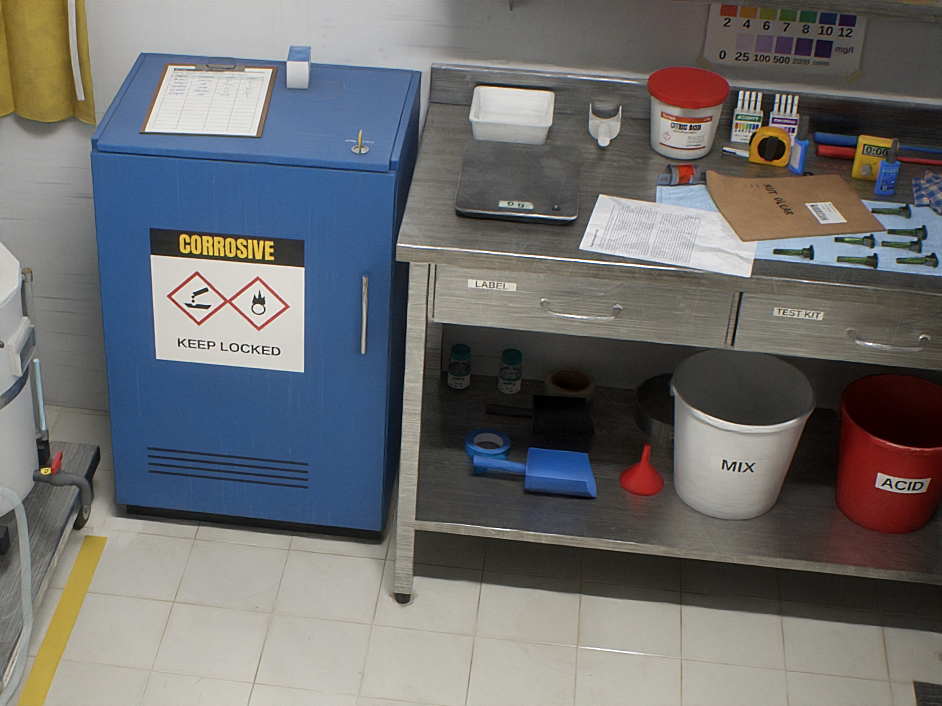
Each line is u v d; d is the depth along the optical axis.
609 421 3.718
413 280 3.129
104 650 3.505
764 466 3.350
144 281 3.410
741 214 3.122
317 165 3.188
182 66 3.500
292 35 3.492
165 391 3.564
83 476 3.684
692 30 3.332
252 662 3.473
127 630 3.550
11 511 3.594
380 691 3.405
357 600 3.615
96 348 4.053
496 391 3.810
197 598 3.625
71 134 3.720
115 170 3.270
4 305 3.252
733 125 3.343
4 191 3.837
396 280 3.386
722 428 3.298
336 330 3.400
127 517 3.838
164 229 3.329
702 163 3.291
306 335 3.420
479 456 3.526
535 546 3.746
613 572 3.676
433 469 3.591
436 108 3.482
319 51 3.503
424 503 3.503
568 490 3.480
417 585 3.650
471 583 3.653
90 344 4.049
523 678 3.428
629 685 3.409
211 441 3.621
